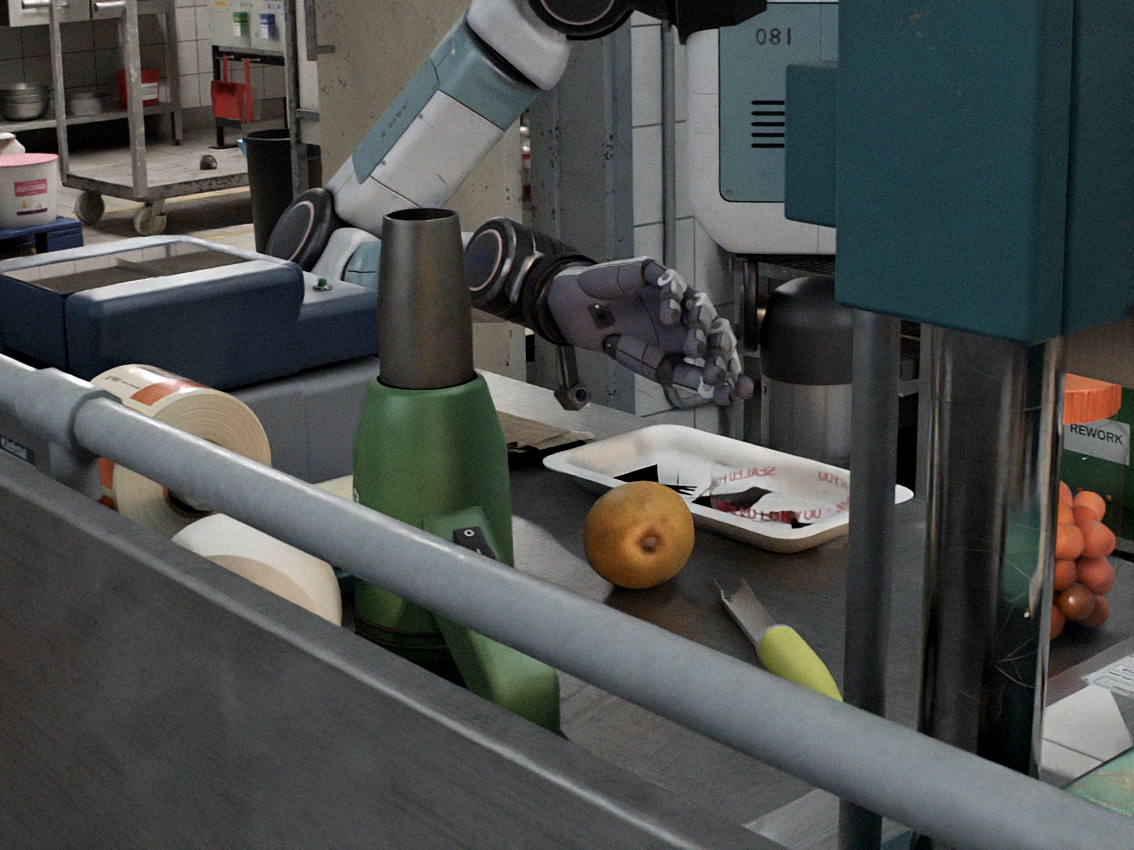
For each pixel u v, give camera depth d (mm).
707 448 1316
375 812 503
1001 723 595
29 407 687
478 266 1389
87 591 621
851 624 644
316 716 518
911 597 1080
